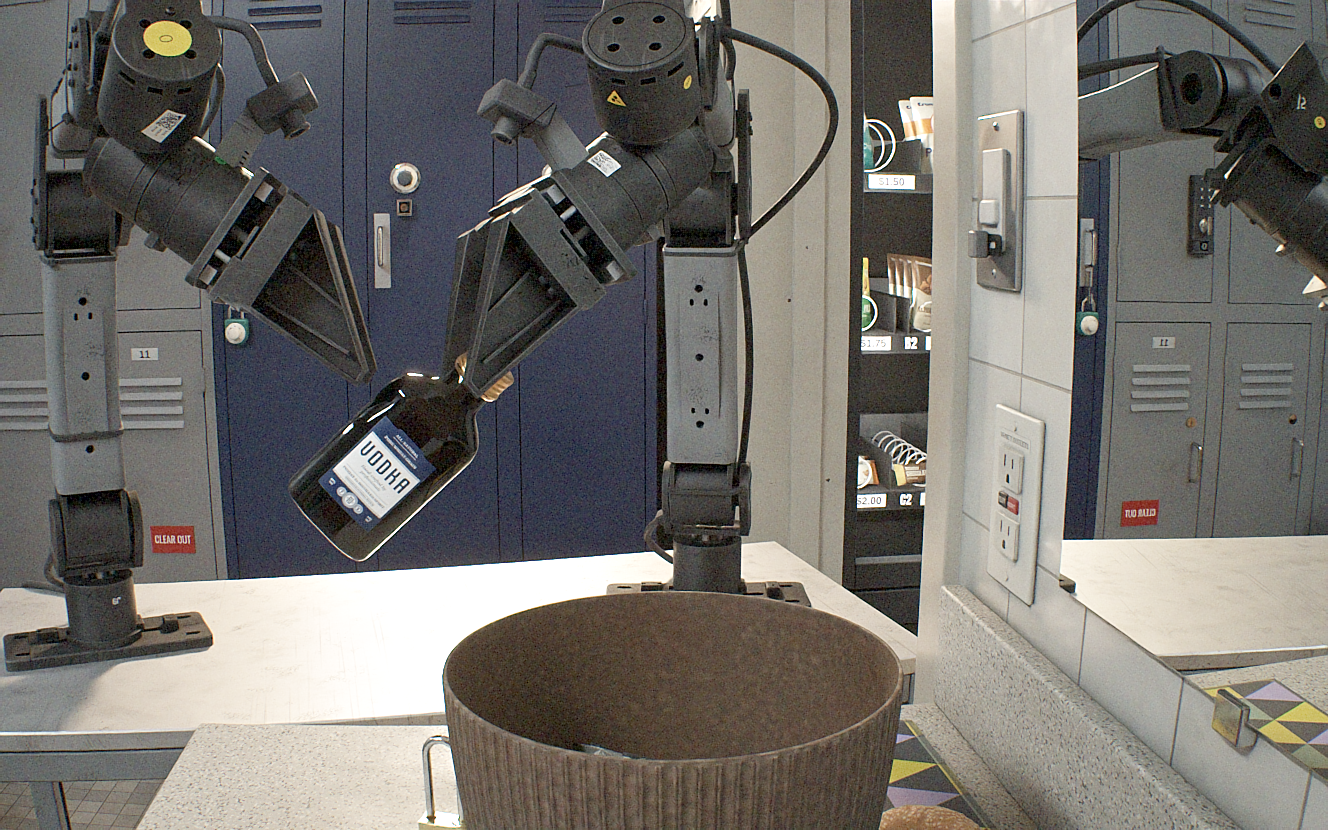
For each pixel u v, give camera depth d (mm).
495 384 646
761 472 1952
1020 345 725
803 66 837
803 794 412
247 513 2371
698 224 979
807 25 1843
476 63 2298
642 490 2456
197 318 2305
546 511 2439
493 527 2432
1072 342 649
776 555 1269
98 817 2179
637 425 2435
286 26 2238
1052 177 668
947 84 806
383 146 2301
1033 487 695
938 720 800
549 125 663
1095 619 618
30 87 2194
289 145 2279
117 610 922
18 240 2236
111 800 2260
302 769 715
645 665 589
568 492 2439
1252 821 451
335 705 854
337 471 644
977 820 647
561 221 633
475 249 684
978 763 729
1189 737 511
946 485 831
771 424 1942
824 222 1891
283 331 606
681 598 587
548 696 568
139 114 562
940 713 812
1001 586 757
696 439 1031
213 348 2321
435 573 1197
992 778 707
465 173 2327
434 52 2286
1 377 2270
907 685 968
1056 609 670
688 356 1012
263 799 670
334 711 843
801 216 1885
